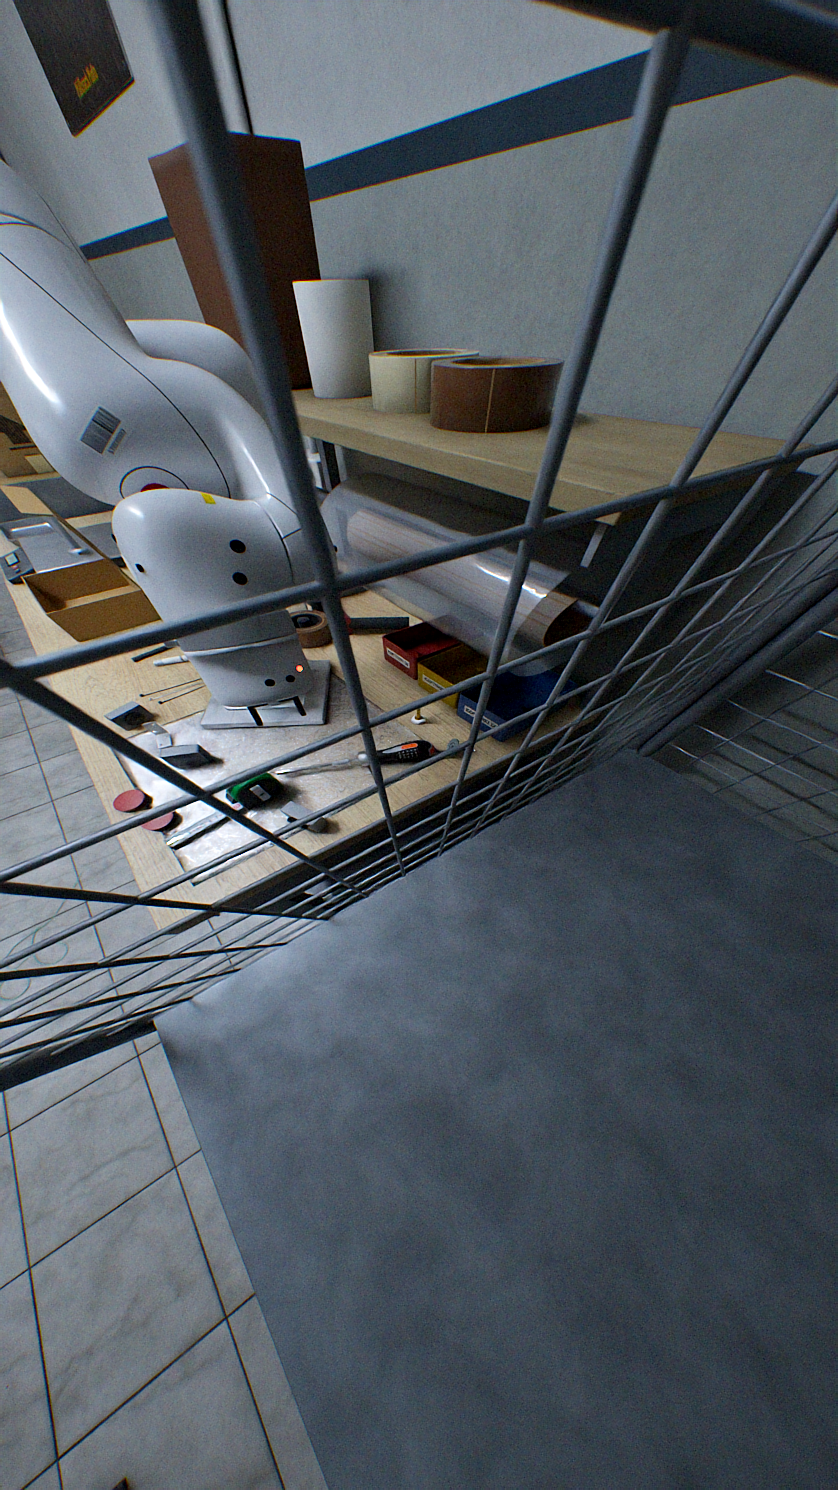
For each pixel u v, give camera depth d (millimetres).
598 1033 368
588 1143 321
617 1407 244
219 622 67
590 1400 246
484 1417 243
